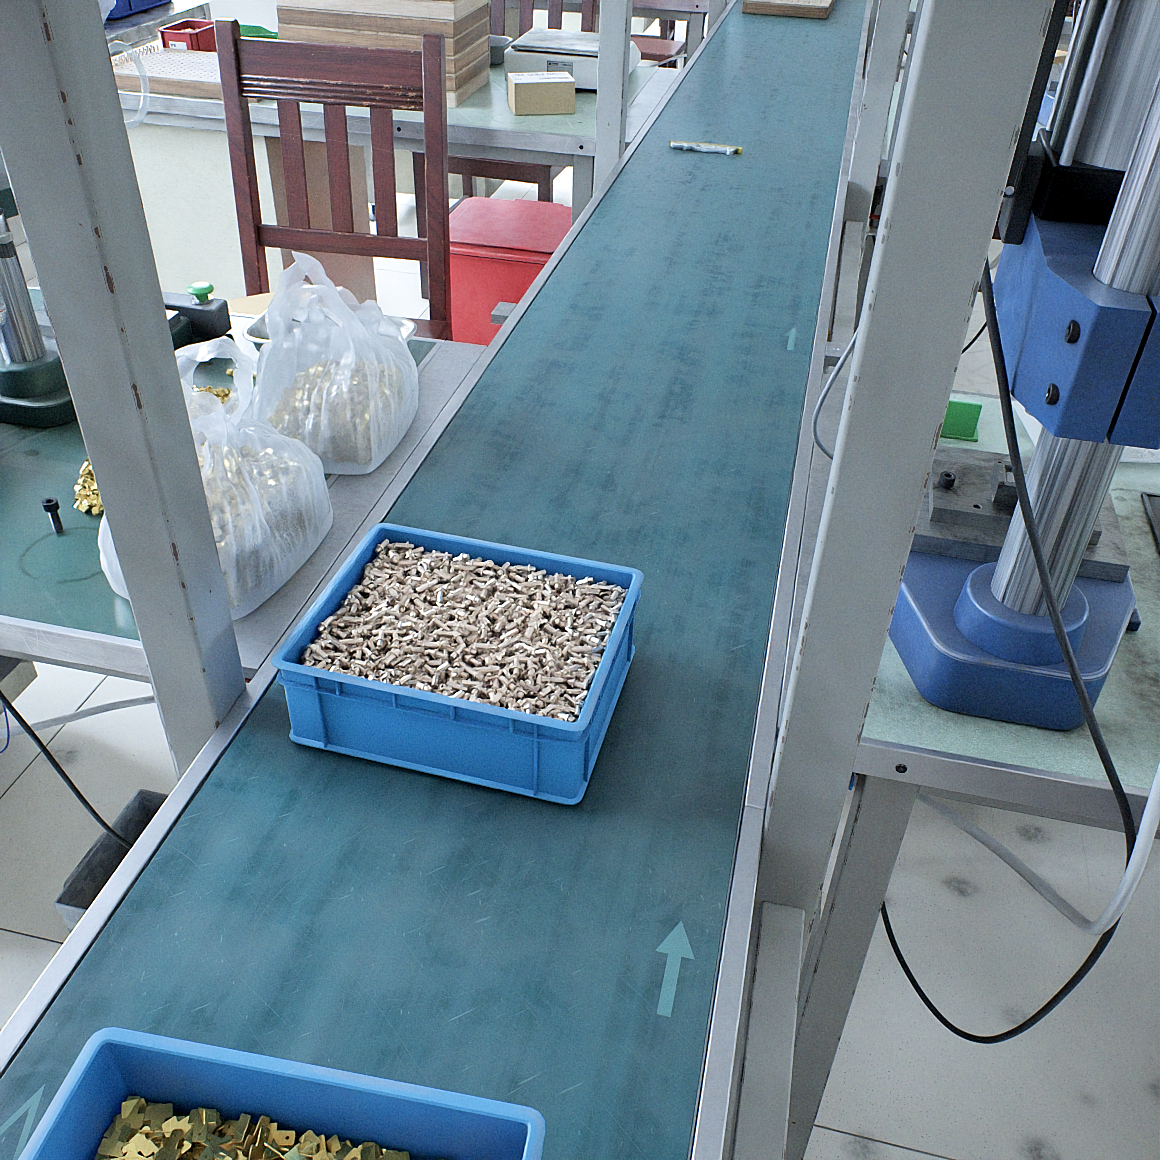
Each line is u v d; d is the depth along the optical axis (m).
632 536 0.999
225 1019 0.612
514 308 1.398
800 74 2.457
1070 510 0.730
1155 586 0.958
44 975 0.630
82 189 0.561
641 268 1.518
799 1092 1.107
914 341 0.506
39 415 1.115
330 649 0.764
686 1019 0.619
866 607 0.599
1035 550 0.738
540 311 1.393
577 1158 0.557
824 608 0.606
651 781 0.761
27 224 0.581
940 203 0.468
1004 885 1.619
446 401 1.193
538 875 0.695
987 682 0.798
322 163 2.486
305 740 0.771
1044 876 1.635
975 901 1.595
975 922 1.566
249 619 0.889
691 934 0.664
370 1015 0.616
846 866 0.897
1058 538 0.745
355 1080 0.504
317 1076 0.505
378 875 0.692
